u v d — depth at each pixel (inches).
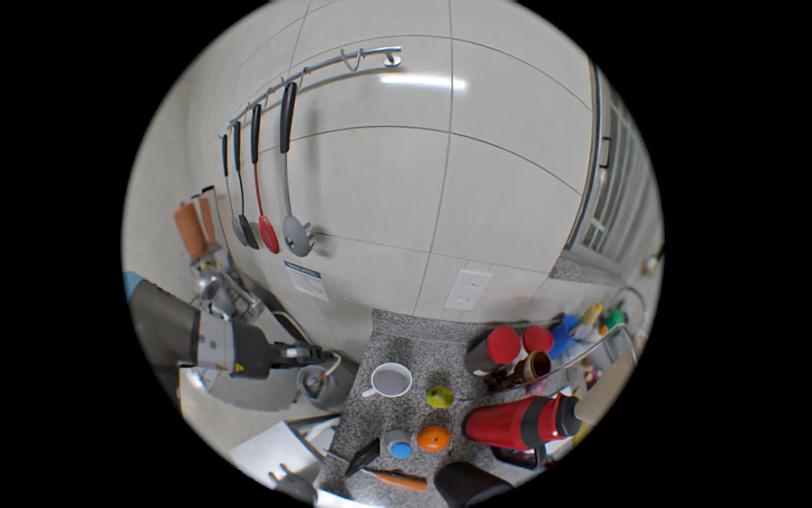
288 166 9.27
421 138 7.01
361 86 5.55
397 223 10.09
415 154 7.59
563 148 3.88
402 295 13.58
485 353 10.81
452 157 7.19
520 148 5.50
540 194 6.39
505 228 8.40
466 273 10.57
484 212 8.32
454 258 10.48
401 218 9.85
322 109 6.61
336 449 3.54
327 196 10.08
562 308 10.39
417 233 10.15
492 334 10.50
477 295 11.48
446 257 10.58
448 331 14.16
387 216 9.98
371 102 6.18
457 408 7.99
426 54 3.54
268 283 21.38
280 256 15.39
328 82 5.34
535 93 2.74
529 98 3.22
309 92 5.76
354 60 4.24
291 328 34.10
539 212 6.99
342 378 23.15
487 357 10.34
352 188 9.43
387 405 8.95
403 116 6.46
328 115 6.87
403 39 2.89
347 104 6.36
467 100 5.00
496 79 3.40
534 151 5.17
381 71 4.77
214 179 12.05
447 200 8.57
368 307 15.84
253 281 24.72
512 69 2.37
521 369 6.19
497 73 3.07
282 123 4.93
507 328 10.71
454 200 8.46
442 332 14.44
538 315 11.82
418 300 13.53
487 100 4.57
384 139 7.43
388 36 2.78
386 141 7.48
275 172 9.72
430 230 9.83
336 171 8.99
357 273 13.34
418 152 7.49
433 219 9.40
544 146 4.63
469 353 12.80
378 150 7.85
